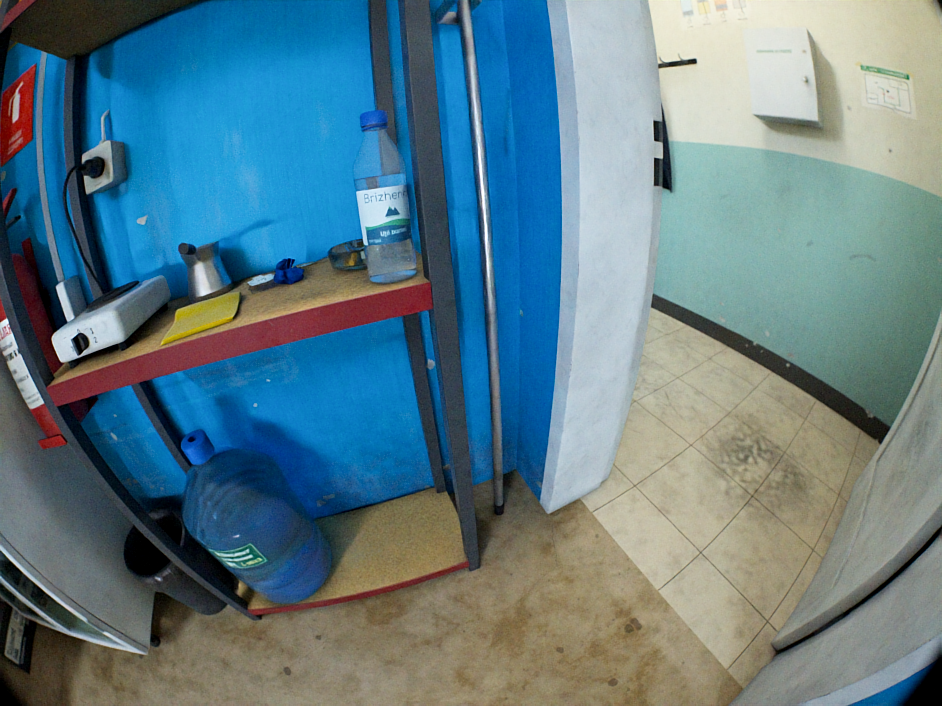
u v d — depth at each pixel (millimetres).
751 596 464
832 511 535
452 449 519
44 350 294
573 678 442
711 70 1102
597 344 658
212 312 368
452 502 973
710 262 1587
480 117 493
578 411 725
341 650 531
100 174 306
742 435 996
